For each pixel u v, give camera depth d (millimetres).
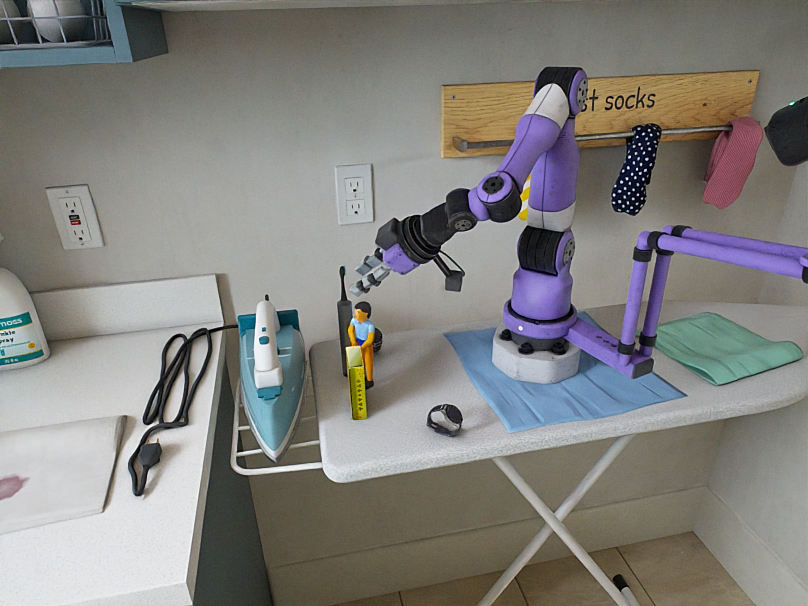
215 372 963
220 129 991
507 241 1202
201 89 958
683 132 1102
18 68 892
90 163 973
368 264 880
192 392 902
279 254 1112
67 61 664
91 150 964
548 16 1021
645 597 1558
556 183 819
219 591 832
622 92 1093
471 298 1244
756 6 1090
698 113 1144
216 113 979
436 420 848
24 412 876
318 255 1129
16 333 965
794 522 1387
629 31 1062
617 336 1056
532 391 906
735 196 1155
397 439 812
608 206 1214
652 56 1091
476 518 1552
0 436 789
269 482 1352
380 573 1549
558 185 820
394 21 973
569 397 888
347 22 959
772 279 1369
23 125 928
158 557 628
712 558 1663
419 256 773
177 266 1081
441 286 1216
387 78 1011
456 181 1121
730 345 1007
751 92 1148
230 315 1147
